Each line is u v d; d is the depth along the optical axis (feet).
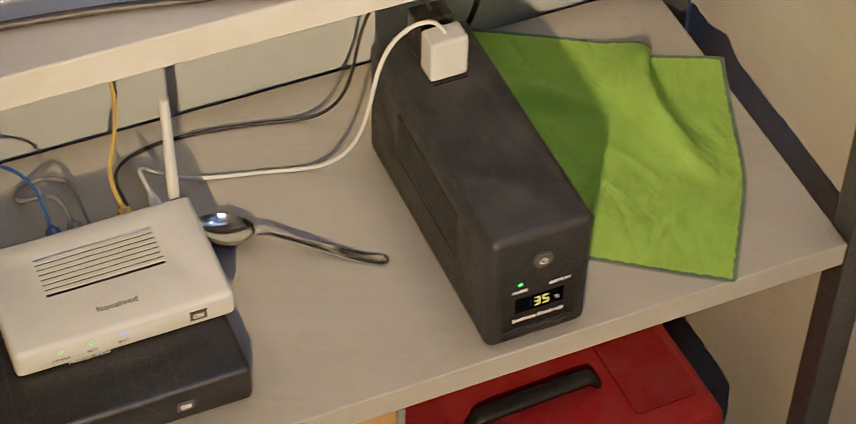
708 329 8.118
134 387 5.748
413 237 6.362
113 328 5.768
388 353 6.039
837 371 6.887
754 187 6.542
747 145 6.674
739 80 7.241
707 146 6.656
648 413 7.564
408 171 6.280
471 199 5.836
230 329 5.905
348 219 6.409
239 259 6.284
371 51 6.299
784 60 6.880
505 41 6.994
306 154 6.603
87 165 6.549
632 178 6.554
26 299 5.826
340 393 5.932
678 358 7.748
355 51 6.399
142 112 6.693
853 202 6.276
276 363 6.004
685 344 8.384
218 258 6.285
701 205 6.477
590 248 6.340
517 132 6.026
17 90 4.566
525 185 5.877
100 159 6.569
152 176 6.521
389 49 6.078
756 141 6.687
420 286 6.223
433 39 6.073
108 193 6.465
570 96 6.764
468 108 6.093
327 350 6.042
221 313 5.907
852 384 7.075
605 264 6.300
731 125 6.731
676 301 6.215
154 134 6.652
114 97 6.336
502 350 6.056
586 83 6.857
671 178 6.557
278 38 6.712
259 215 6.413
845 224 6.364
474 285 5.967
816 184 6.912
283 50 6.759
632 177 6.557
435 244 6.226
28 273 5.894
